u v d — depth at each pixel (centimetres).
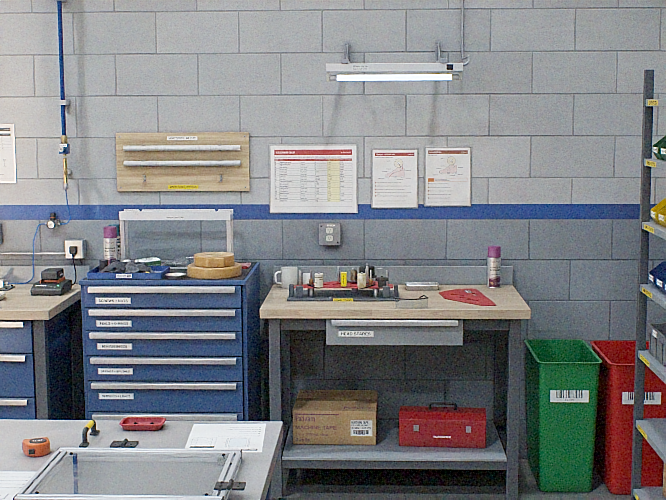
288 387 565.2
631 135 552.5
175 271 533.6
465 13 548.0
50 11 555.8
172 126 560.9
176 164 559.1
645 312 472.7
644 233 468.4
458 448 522.9
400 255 564.8
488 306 500.6
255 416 547.3
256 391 551.9
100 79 559.2
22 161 566.1
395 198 560.7
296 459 511.4
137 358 510.4
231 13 552.4
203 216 539.3
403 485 536.8
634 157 553.9
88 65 558.5
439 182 558.8
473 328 500.8
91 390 516.2
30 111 562.7
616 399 514.8
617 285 562.5
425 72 552.5
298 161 560.2
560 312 565.4
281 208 563.6
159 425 332.7
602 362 533.6
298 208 563.3
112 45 556.8
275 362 505.4
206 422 342.6
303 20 551.5
